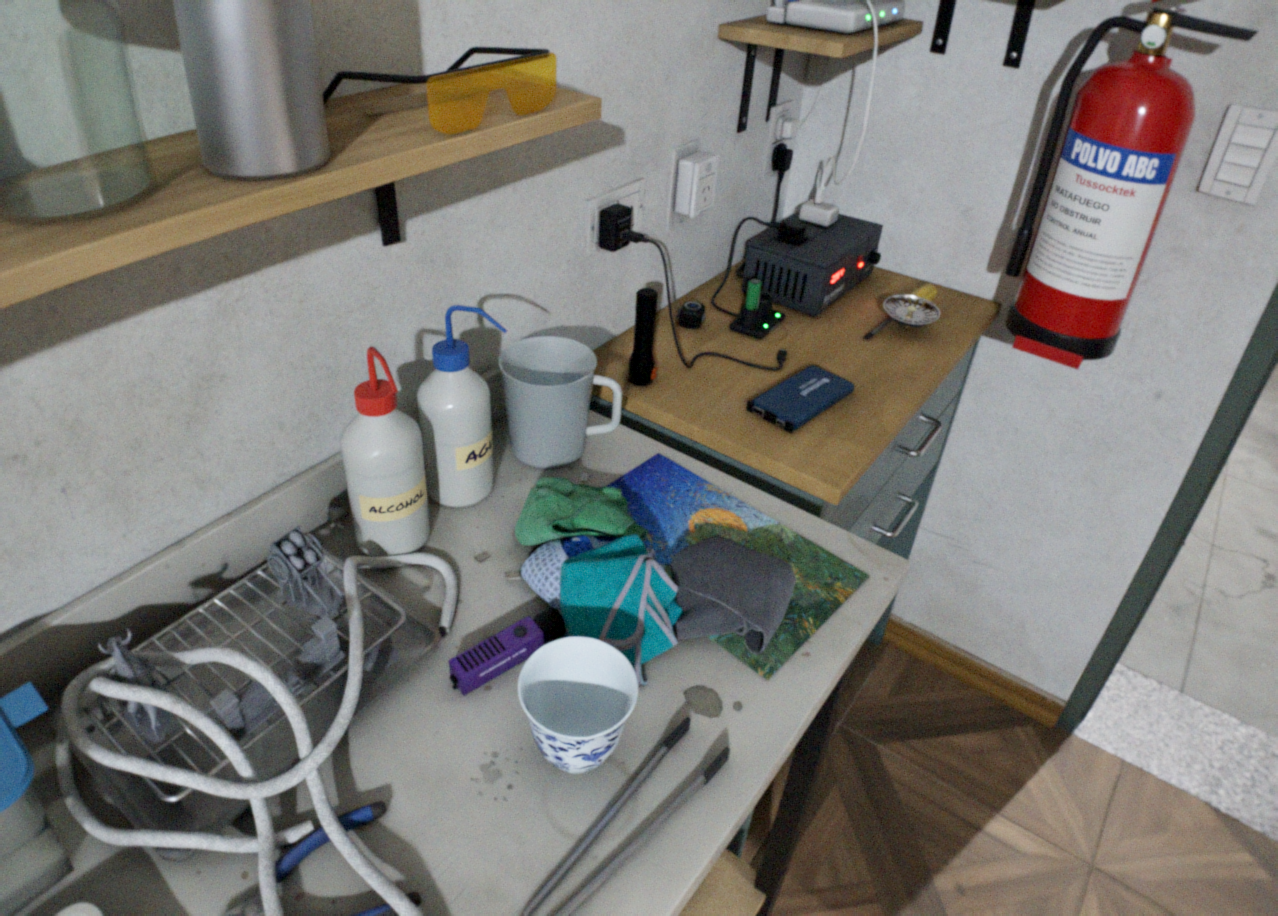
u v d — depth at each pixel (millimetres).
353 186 539
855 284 1327
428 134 600
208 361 688
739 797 603
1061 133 1167
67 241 424
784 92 1331
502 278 944
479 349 957
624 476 908
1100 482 1337
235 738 580
